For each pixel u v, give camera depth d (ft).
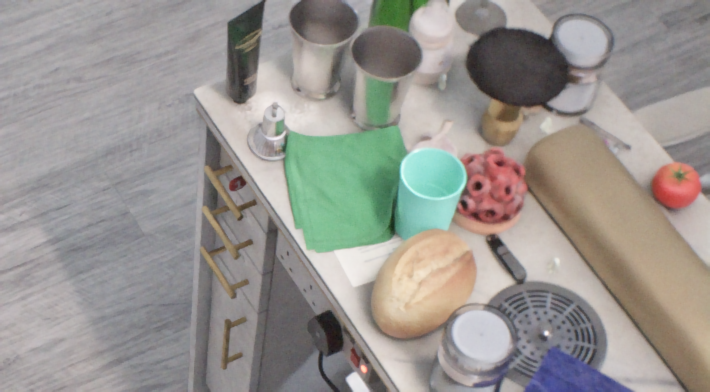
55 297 8.713
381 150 5.998
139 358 8.473
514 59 5.637
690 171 5.757
